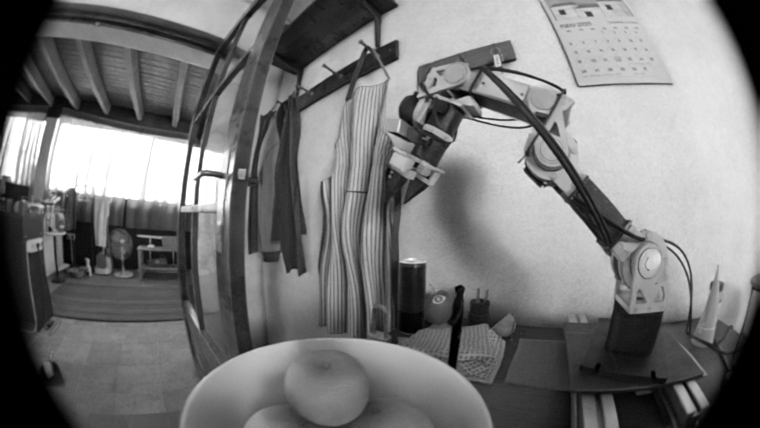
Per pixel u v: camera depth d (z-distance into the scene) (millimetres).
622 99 285
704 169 133
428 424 111
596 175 338
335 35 905
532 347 297
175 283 2097
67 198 906
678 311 153
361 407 112
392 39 730
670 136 204
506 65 471
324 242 720
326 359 135
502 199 472
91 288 901
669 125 203
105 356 402
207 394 103
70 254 978
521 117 299
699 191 148
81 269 985
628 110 278
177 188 2737
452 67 325
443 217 561
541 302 388
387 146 579
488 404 187
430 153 366
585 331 233
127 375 423
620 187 300
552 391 174
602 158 329
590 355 162
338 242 661
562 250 376
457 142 552
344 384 113
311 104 1013
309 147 981
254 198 958
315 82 1034
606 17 263
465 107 337
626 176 291
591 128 344
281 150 872
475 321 389
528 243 425
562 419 120
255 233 953
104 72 946
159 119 2410
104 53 722
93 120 1304
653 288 124
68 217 903
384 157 573
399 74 692
